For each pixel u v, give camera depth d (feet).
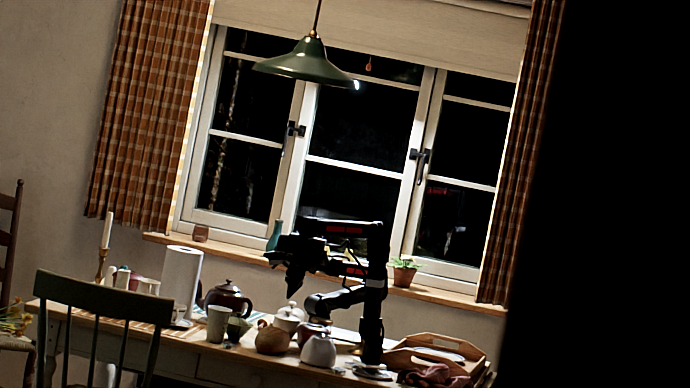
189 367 17.809
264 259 21.696
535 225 5.701
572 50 5.614
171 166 21.532
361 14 22.115
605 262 5.533
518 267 5.721
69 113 22.044
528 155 21.175
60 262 22.022
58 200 22.039
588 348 5.532
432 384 17.723
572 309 5.583
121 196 21.588
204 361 17.795
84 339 17.922
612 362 5.476
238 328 18.097
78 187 22.016
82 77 22.035
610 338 5.490
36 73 22.094
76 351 17.930
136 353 17.866
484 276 21.161
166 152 21.553
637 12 5.489
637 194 5.422
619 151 5.477
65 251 22.017
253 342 18.356
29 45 22.111
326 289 21.683
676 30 5.401
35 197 22.070
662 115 5.395
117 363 17.885
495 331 21.477
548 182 5.691
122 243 21.945
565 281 5.610
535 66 21.146
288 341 17.992
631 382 5.427
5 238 21.699
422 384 17.700
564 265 5.620
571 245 5.613
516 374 5.677
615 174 5.476
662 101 5.401
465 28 21.986
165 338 17.662
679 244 5.317
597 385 5.497
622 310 5.477
